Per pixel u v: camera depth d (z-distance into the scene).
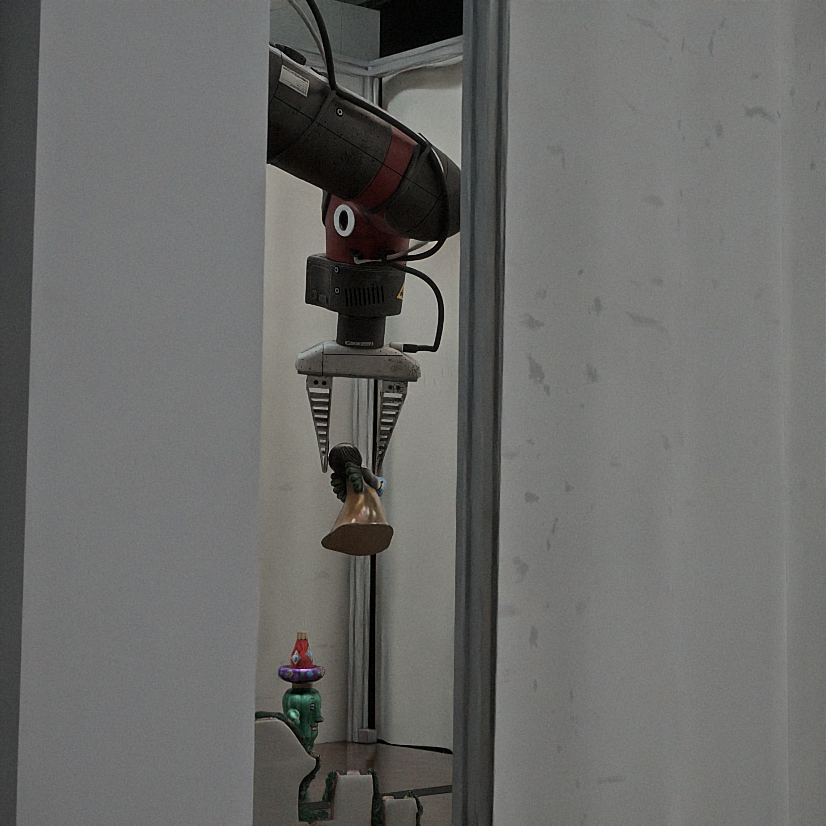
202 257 0.556
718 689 0.977
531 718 0.882
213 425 0.556
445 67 2.295
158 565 0.540
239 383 0.564
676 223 0.962
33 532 0.503
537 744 0.882
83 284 0.526
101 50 0.534
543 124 0.898
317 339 2.318
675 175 0.962
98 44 0.533
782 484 1.007
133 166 0.540
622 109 0.922
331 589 2.308
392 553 2.296
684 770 0.961
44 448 0.506
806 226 1.064
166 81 0.549
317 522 2.298
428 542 2.271
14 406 0.510
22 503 0.503
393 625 2.286
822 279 1.063
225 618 0.556
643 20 0.940
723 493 0.985
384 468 2.340
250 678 0.562
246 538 0.563
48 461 0.507
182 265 0.551
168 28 0.550
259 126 0.573
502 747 0.872
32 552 0.502
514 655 0.878
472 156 0.906
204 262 0.556
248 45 0.571
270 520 2.253
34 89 0.511
